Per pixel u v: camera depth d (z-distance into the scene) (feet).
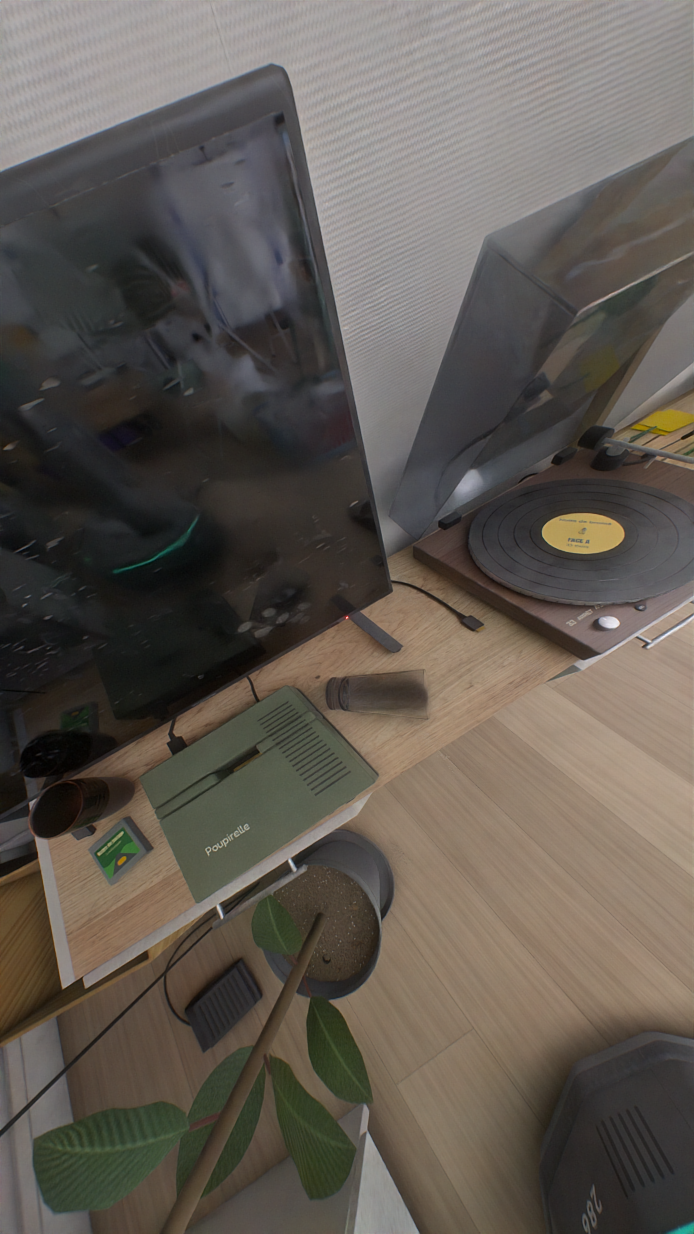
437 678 1.469
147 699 1.177
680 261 1.180
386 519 1.710
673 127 0.875
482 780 2.492
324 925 1.789
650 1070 1.512
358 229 0.719
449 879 2.236
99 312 0.371
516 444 1.758
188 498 0.615
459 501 1.951
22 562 0.556
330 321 0.499
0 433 0.411
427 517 1.912
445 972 2.015
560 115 0.735
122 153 0.302
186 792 1.268
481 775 2.510
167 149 0.312
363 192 0.676
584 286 1.147
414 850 2.360
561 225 0.935
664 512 1.362
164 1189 1.818
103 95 0.463
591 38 0.662
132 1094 2.034
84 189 0.307
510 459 1.854
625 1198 1.205
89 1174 0.775
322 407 0.603
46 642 0.725
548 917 2.041
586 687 2.669
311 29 0.502
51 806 1.313
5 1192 1.722
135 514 0.588
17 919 2.361
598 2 0.627
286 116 0.330
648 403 2.173
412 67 0.579
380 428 1.200
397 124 0.624
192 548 0.718
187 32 0.457
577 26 0.639
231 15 0.463
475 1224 1.565
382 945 2.138
